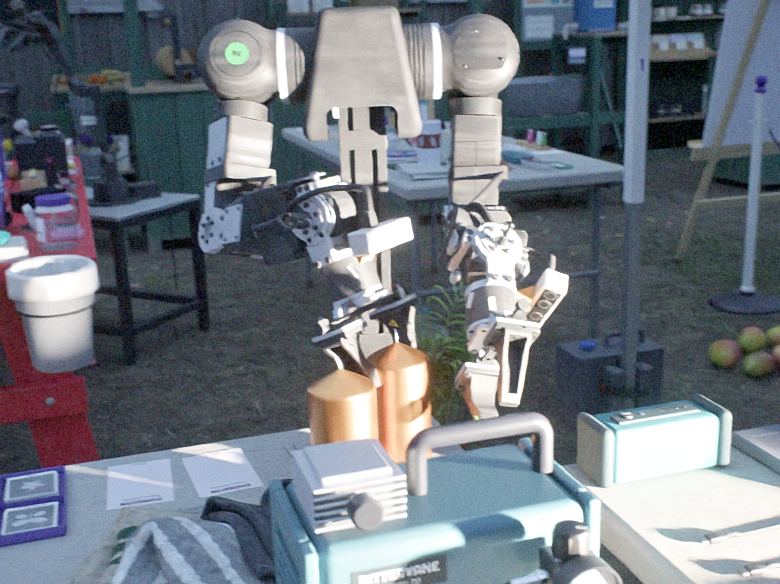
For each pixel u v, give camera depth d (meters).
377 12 1.250
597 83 6.156
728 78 4.579
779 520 1.002
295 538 0.706
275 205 1.148
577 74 8.244
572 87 6.180
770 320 4.040
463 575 0.723
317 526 0.713
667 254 5.155
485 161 1.307
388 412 1.093
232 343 3.980
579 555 0.696
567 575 0.681
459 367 2.616
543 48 8.093
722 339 3.832
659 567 0.939
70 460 2.653
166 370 3.699
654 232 5.661
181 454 1.200
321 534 0.709
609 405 2.986
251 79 1.264
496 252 1.087
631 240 2.865
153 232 5.533
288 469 1.150
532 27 8.033
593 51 6.101
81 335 2.119
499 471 0.795
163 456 1.196
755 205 4.128
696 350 3.721
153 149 5.426
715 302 4.231
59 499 1.084
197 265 4.059
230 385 3.526
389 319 1.157
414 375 1.084
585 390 2.999
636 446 1.073
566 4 8.073
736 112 4.675
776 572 0.912
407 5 7.739
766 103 4.704
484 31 1.274
